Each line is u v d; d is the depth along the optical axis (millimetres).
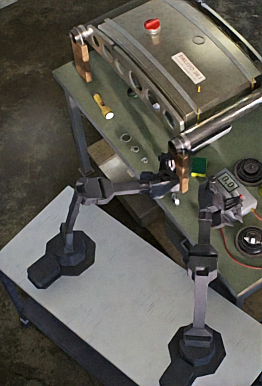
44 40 4324
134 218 3282
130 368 2365
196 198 2630
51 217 2736
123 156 2764
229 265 2461
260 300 3051
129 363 2376
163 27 2678
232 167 2703
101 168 3370
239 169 2667
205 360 2310
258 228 2516
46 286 2554
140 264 2596
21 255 2646
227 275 2438
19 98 4050
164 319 2463
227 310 2468
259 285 2744
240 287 2409
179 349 2381
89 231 2690
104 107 2867
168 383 2272
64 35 4338
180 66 2550
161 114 2541
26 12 4494
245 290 2422
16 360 3129
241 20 4331
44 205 3608
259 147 2751
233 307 2474
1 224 3556
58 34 4347
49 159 3778
